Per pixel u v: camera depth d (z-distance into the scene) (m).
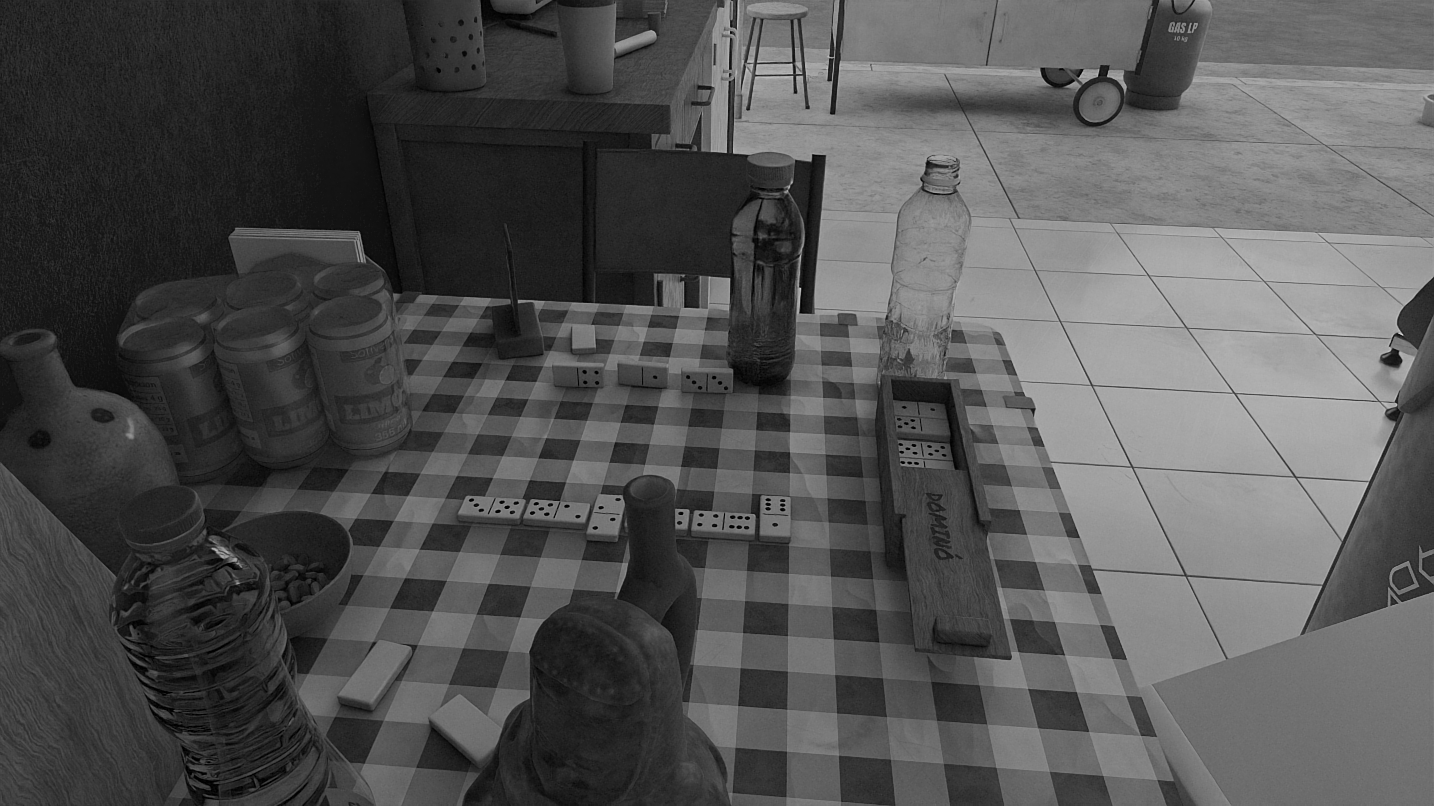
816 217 1.237
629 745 0.388
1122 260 2.975
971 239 3.102
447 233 1.407
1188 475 2.018
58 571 0.423
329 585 0.591
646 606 0.422
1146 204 3.400
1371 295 2.785
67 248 0.766
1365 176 3.698
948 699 0.578
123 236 0.830
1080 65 4.119
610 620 0.393
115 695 0.465
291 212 1.113
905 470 0.699
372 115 1.304
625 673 0.378
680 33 1.650
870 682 0.588
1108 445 2.109
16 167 0.710
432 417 0.833
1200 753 0.567
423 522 0.712
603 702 0.375
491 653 0.604
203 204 0.943
